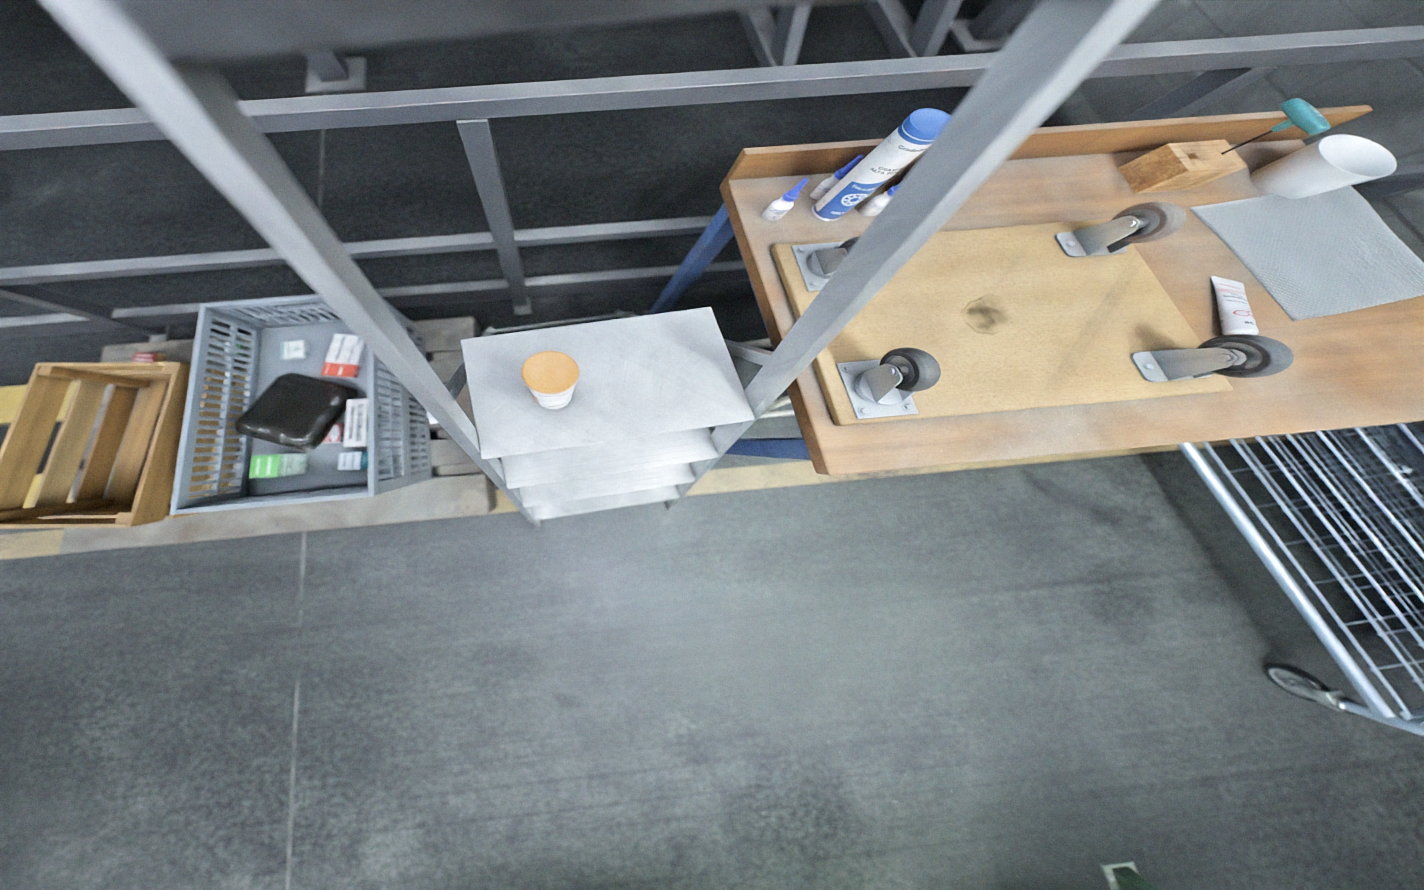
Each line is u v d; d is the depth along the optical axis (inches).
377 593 52.48
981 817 45.43
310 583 52.84
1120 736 47.75
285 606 52.01
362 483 43.29
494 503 54.01
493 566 53.48
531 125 77.58
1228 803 45.82
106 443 50.93
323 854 44.46
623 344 27.32
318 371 47.25
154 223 70.53
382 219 70.78
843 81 27.13
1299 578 53.02
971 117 10.64
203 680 49.50
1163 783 46.38
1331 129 56.20
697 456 33.19
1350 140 30.07
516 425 25.59
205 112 7.40
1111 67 27.95
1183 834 44.97
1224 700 48.85
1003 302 28.27
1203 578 53.02
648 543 54.35
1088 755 47.18
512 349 27.21
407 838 44.88
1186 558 53.77
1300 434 58.92
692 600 52.22
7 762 46.99
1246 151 33.54
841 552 54.00
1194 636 50.95
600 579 52.99
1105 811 45.60
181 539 49.44
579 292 61.58
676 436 33.75
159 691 49.15
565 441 25.28
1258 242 30.72
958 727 48.02
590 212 71.24
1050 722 48.17
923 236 13.09
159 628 51.24
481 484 51.47
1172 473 57.21
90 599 52.27
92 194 72.48
